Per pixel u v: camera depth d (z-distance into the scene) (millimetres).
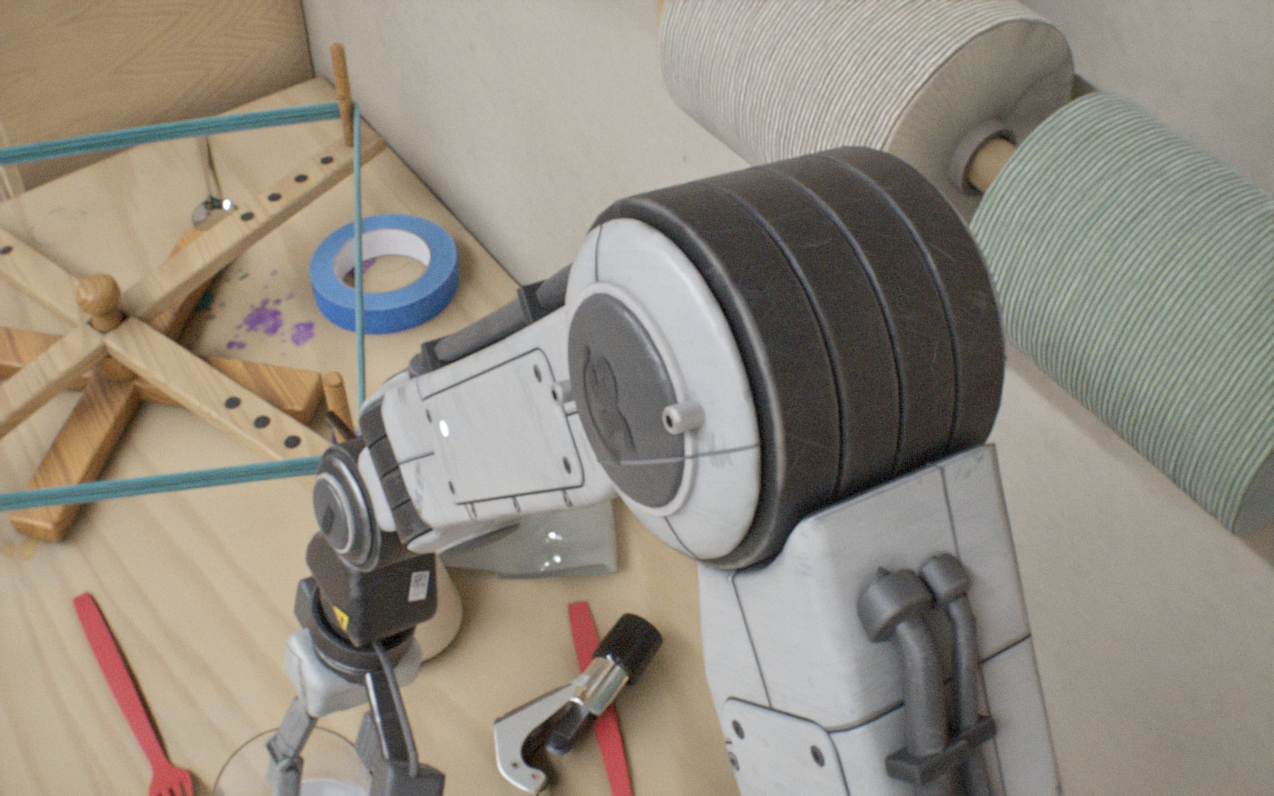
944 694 205
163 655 784
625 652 752
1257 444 314
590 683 741
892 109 385
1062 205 355
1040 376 553
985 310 213
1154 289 335
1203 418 326
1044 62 412
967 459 217
